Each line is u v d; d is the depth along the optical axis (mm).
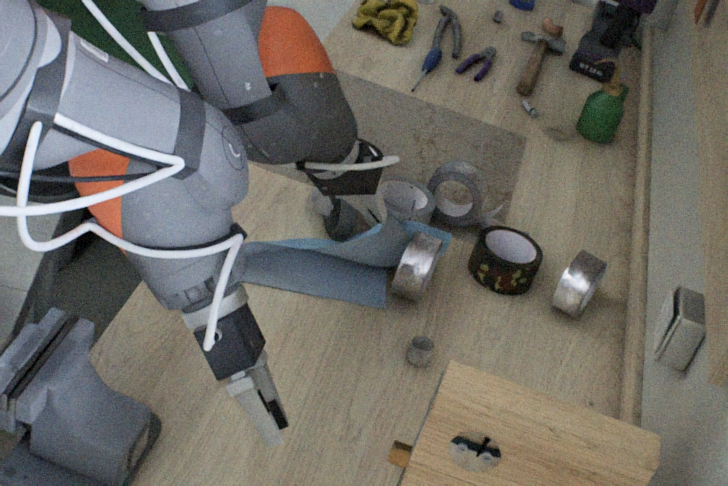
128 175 899
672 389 1254
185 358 1296
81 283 2703
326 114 1182
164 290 1000
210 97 1104
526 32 2381
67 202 869
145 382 1246
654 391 1336
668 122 1920
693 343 1199
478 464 1023
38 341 1078
